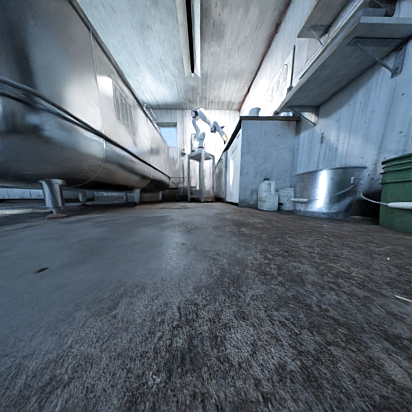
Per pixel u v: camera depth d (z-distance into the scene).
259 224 0.425
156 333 0.089
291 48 1.025
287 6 1.040
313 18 0.692
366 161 0.568
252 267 0.170
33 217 0.594
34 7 0.387
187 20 1.140
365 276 0.150
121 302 0.115
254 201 1.039
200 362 0.073
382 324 0.094
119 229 0.369
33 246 0.245
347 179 0.484
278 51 1.195
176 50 1.406
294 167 1.003
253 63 1.548
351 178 0.479
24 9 0.370
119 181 0.871
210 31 1.246
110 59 0.685
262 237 0.292
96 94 0.595
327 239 0.277
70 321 0.098
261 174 1.005
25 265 0.177
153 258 0.195
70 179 0.584
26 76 0.378
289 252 0.214
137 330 0.091
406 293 0.124
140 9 1.097
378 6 0.480
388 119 0.501
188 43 1.315
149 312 0.105
